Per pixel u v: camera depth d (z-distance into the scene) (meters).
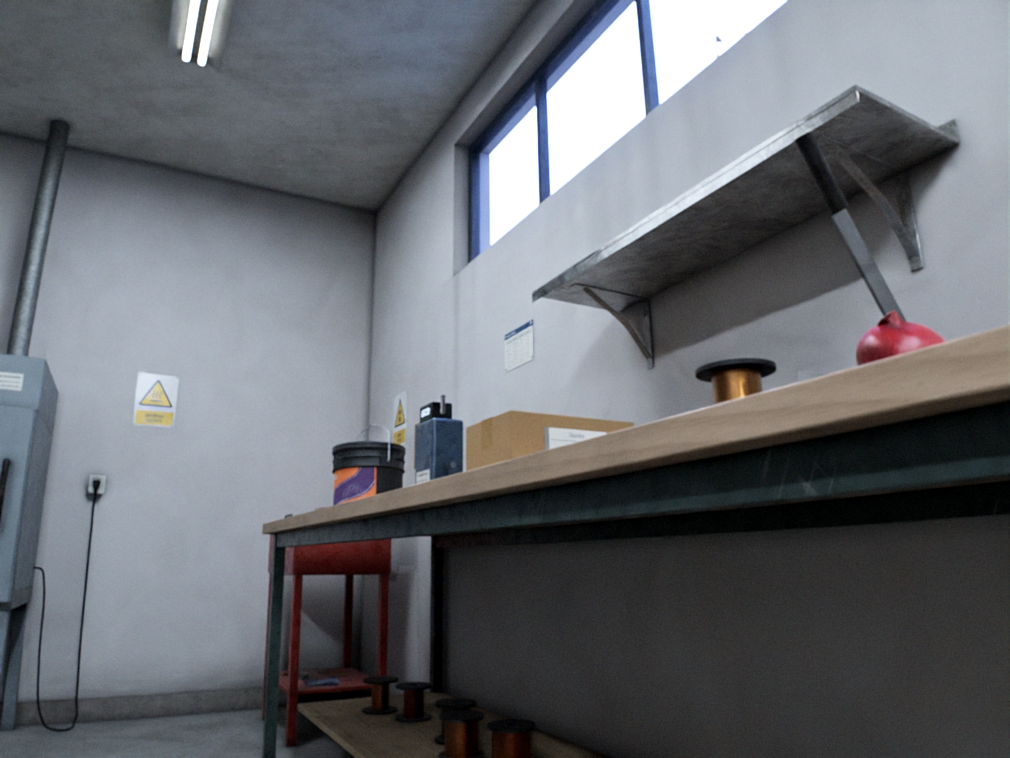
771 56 1.624
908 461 0.523
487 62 3.107
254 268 3.992
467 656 2.660
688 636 1.658
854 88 1.063
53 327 3.422
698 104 1.839
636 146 2.066
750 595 1.509
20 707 2.993
